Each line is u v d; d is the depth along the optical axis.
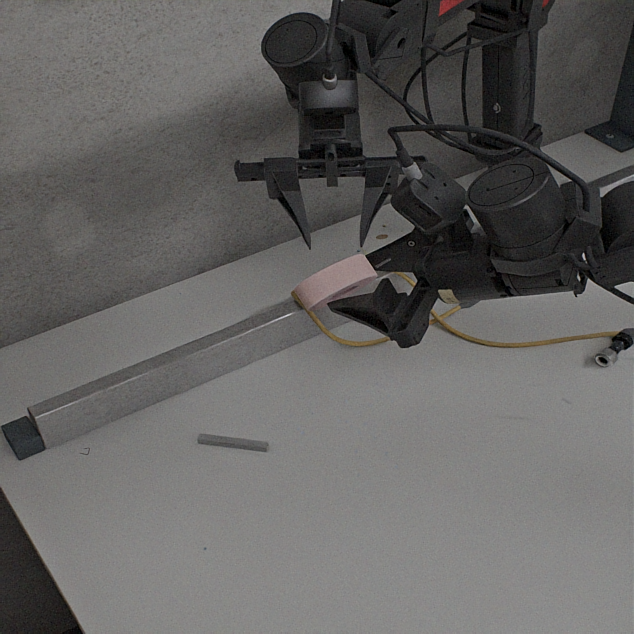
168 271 1.269
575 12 1.374
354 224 1.354
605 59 1.481
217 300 1.232
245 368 1.137
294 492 0.996
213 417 1.078
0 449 1.047
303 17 0.843
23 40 0.956
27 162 1.048
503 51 1.122
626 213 0.681
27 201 1.080
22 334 1.203
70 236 1.145
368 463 1.023
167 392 1.090
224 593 0.906
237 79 1.129
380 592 0.904
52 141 1.048
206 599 0.902
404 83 1.281
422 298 0.762
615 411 1.074
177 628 0.879
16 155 1.035
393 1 0.912
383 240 1.324
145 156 1.128
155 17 1.019
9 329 1.186
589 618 0.880
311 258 1.296
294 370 1.133
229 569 0.926
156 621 0.885
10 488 1.006
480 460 1.024
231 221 1.272
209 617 0.887
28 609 1.595
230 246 1.302
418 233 0.815
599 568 0.920
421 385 1.110
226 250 1.302
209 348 1.080
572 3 1.358
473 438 1.048
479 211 0.674
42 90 1.003
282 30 0.847
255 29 1.097
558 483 0.999
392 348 1.159
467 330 1.181
